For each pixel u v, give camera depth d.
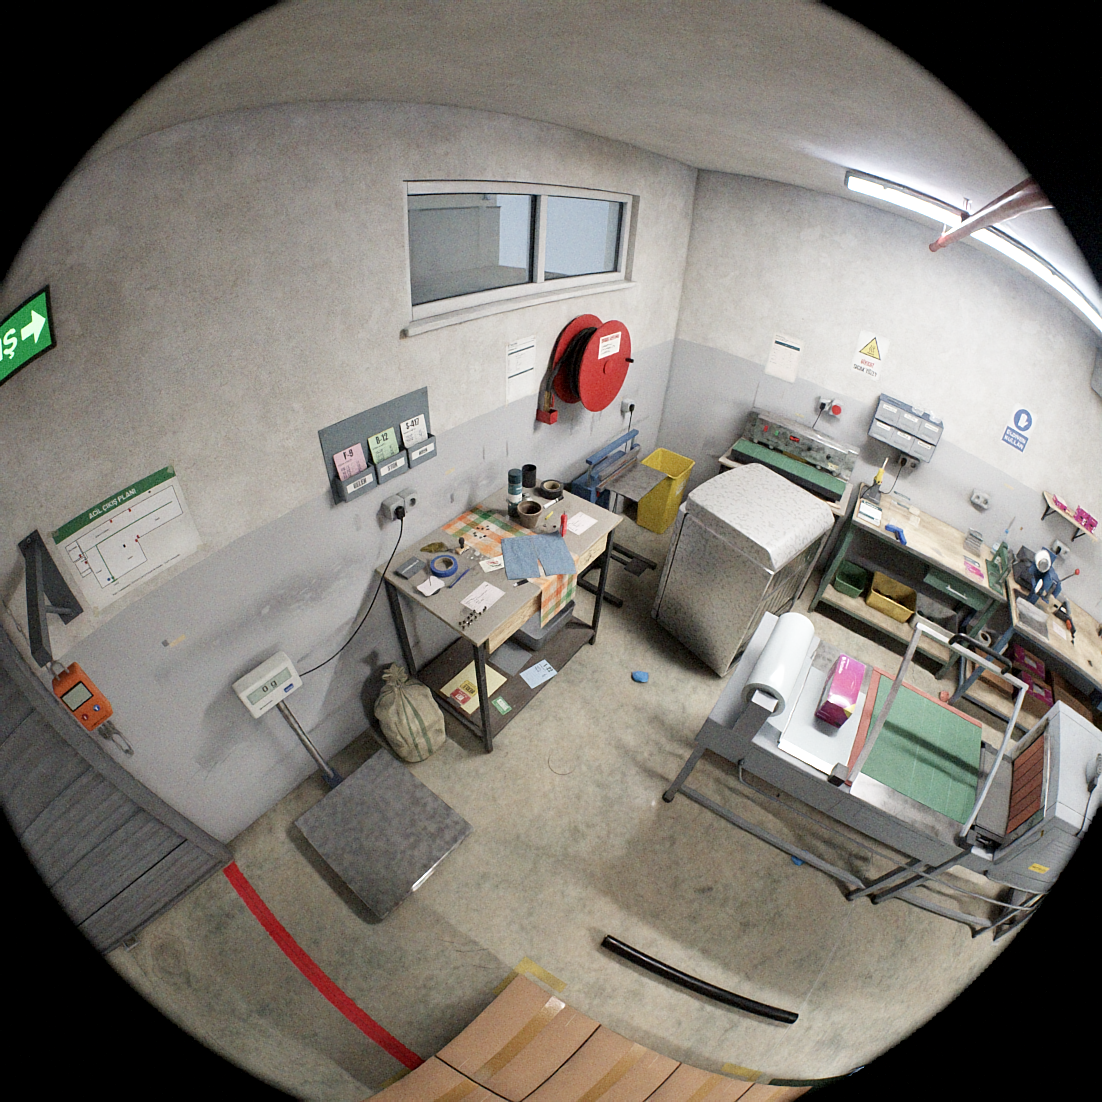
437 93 0.987
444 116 1.187
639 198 2.246
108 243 0.647
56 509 0.812
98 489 0.912
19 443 0.651
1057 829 0.749
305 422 1.407
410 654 2.334
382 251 1.325
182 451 1.097
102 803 1.064
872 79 0.382
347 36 0.442
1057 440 1.852
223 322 1.035
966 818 1.172
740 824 1.878
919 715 1.559
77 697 0.652
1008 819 1.106
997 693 2.307
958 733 1.468
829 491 2.772
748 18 0.335
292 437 1.391
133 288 0.775
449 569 1.942
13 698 0.723
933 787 1.304
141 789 1.213
